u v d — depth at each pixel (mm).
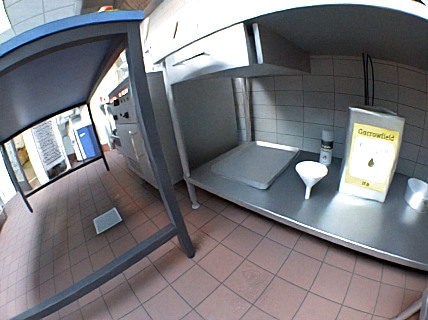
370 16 149
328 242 615
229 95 1175
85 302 429
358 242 362
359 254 498
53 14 925
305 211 543
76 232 854
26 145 1529
